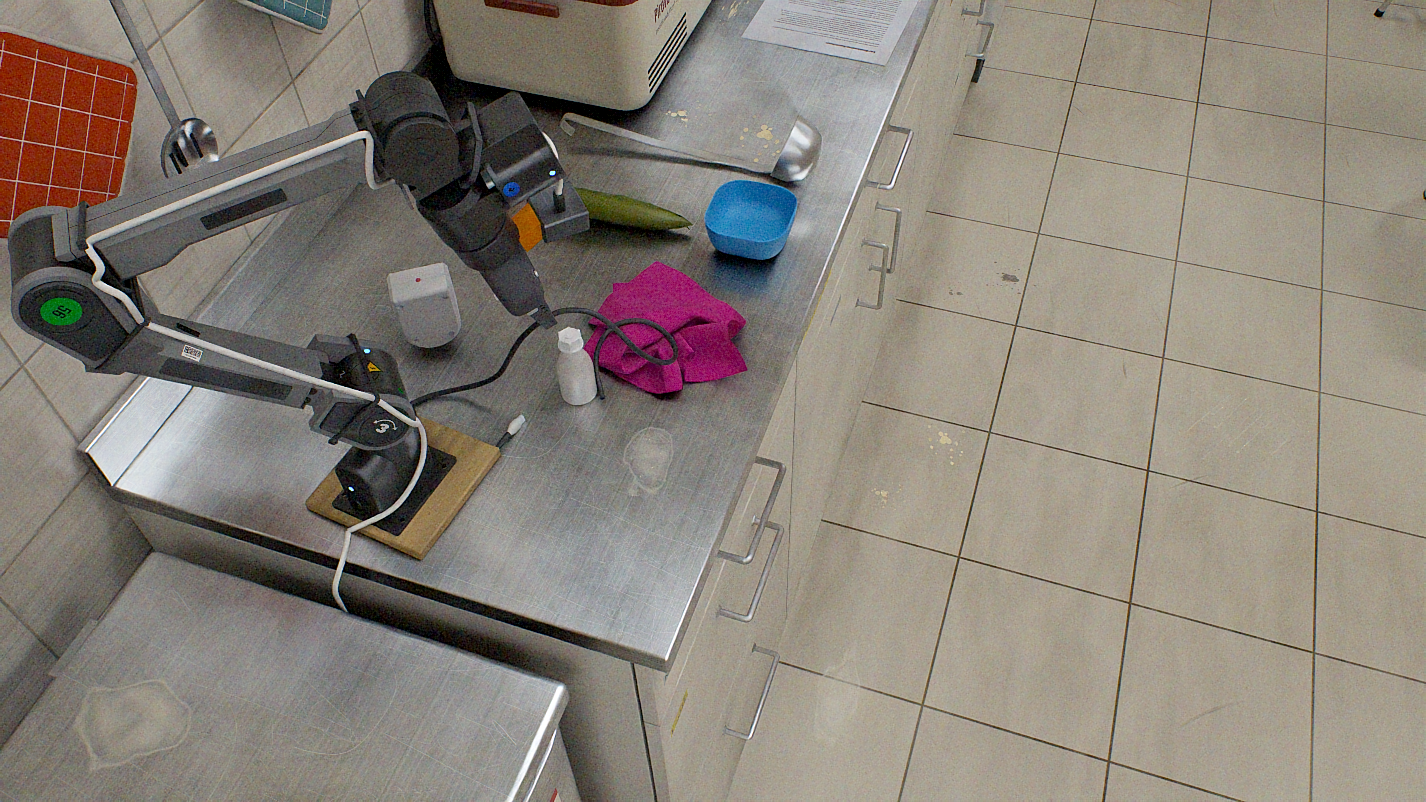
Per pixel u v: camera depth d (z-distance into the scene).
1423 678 1.920
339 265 1.368
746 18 1.669
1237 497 2.161
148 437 1.203
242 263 1.288
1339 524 2.116
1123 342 2.417
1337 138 2.813
